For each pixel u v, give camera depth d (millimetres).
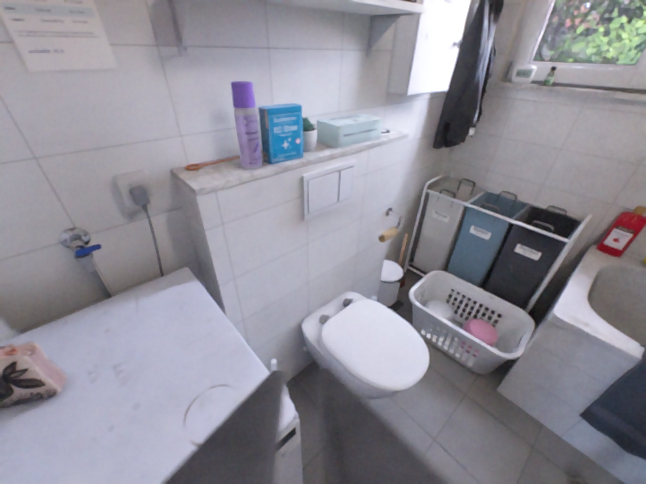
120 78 624
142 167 729
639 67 1183
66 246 691
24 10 498
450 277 1725
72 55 560
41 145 588
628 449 1023
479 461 1168
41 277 688
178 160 779
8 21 492
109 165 680
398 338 1120
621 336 1000
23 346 475
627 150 1277
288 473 636
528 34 1400
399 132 1172
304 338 1226
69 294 746
